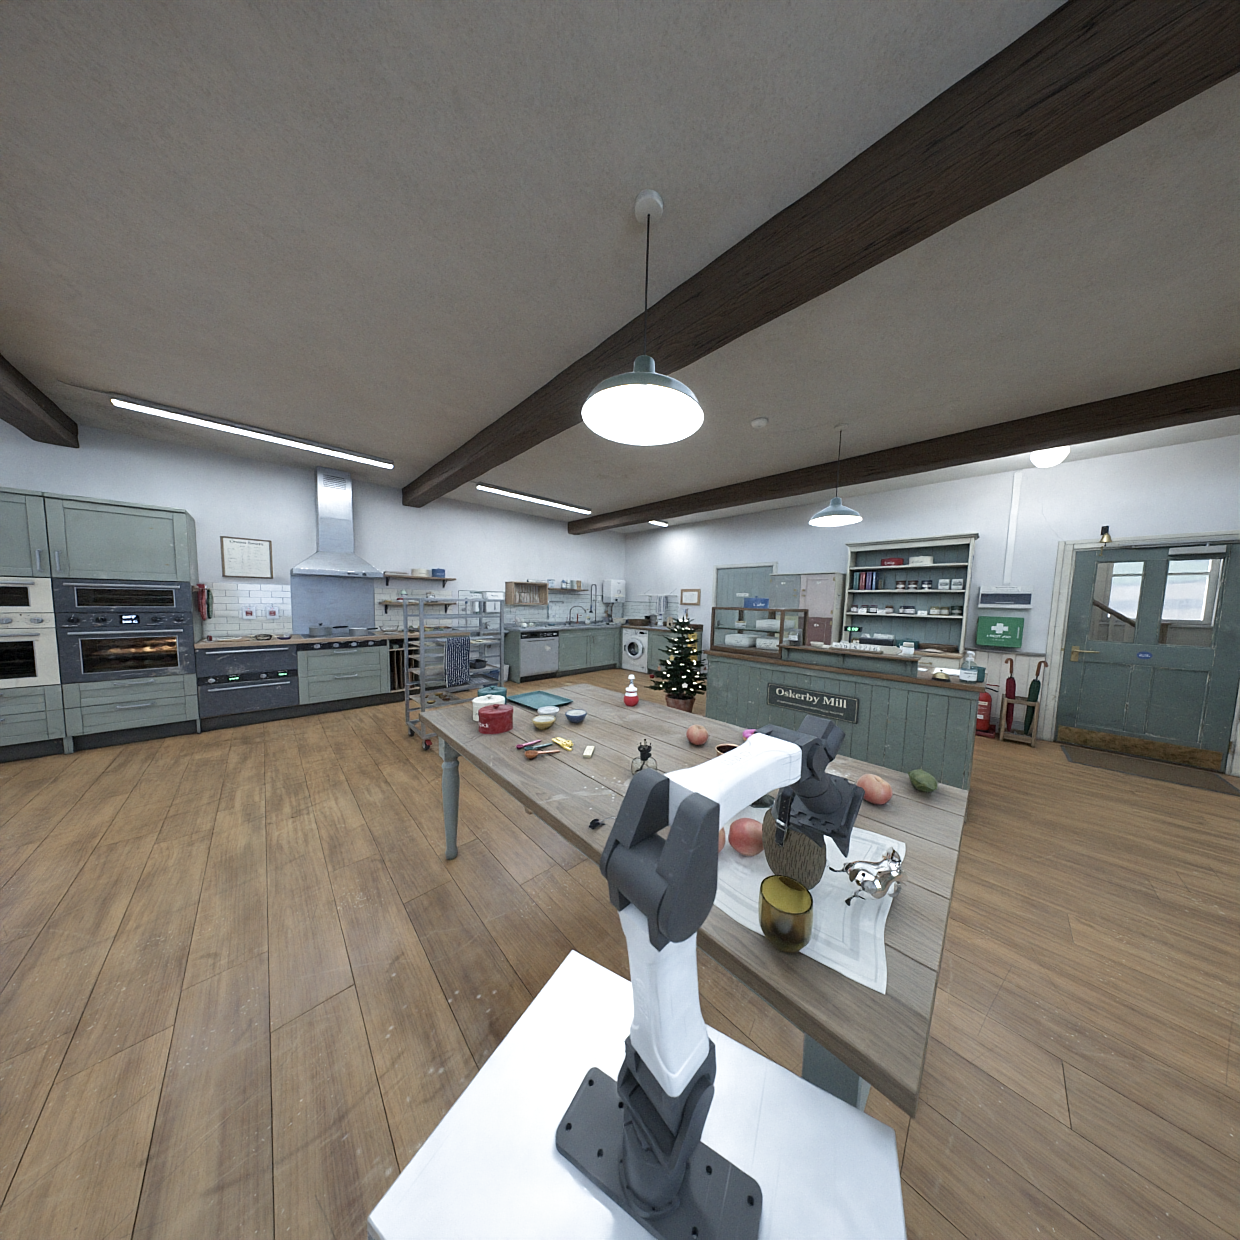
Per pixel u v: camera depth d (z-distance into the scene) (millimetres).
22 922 1304
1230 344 1756
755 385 2170
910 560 3778
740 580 5414
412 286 1528
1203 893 1559
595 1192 350
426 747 2803
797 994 488
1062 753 3046
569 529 6109
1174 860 1763
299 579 3844
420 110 973
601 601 6774
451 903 1425
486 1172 361
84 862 1596
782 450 3082
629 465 3502
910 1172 773
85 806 2006
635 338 1682
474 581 5128
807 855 628
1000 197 981
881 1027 452
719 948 560
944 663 3407
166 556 2870
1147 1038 1025
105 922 1311
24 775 2322
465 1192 348
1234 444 2649
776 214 1212
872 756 2340
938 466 2861
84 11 819
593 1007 508
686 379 2126
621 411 1343
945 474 3556
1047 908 1463
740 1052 461
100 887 1464
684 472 3659
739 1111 408
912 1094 394
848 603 4190
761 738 467
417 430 2859
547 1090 422
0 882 1478
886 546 3861
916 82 901
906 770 2218
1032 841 1883
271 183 1155
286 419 2725
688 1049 341
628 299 1570
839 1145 384
